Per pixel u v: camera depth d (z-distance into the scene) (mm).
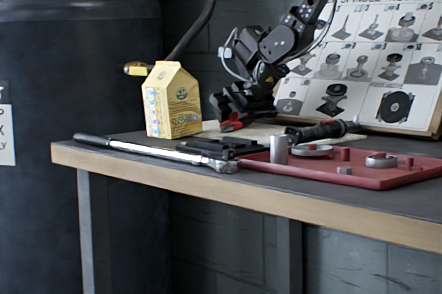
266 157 1382
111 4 1963
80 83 1949
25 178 1980
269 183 1204
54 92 1941
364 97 1689
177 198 2458
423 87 1593
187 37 1878
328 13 1854
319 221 1115
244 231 2245
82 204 1661
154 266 2141
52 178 1972
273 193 1177
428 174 1198
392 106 1629
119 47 1985
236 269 2290
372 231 1047
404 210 1023
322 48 1826
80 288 2021
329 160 1354
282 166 1256
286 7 2024
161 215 2163
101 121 1981
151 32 2073
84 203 1655
